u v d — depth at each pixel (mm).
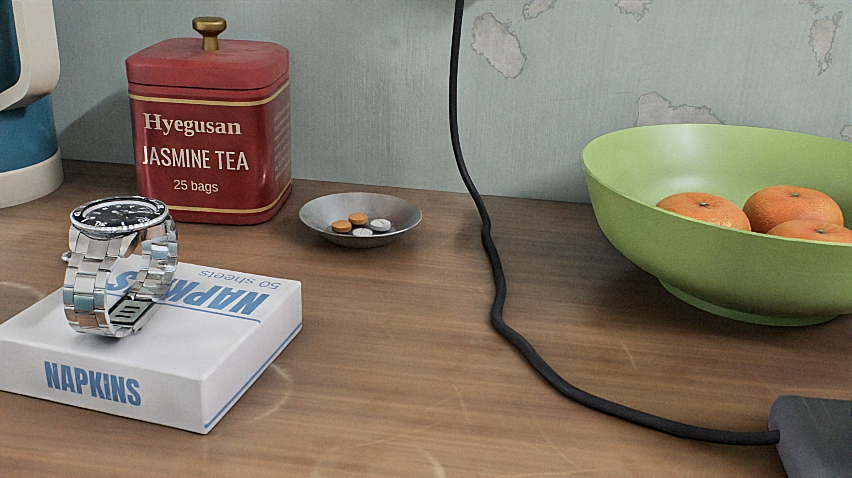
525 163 678
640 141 608
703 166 623
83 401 388
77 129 724
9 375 395
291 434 378
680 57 631
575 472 361
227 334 399
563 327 482
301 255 561
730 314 500
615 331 480
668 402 414
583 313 499
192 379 365
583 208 667
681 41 626
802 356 462
